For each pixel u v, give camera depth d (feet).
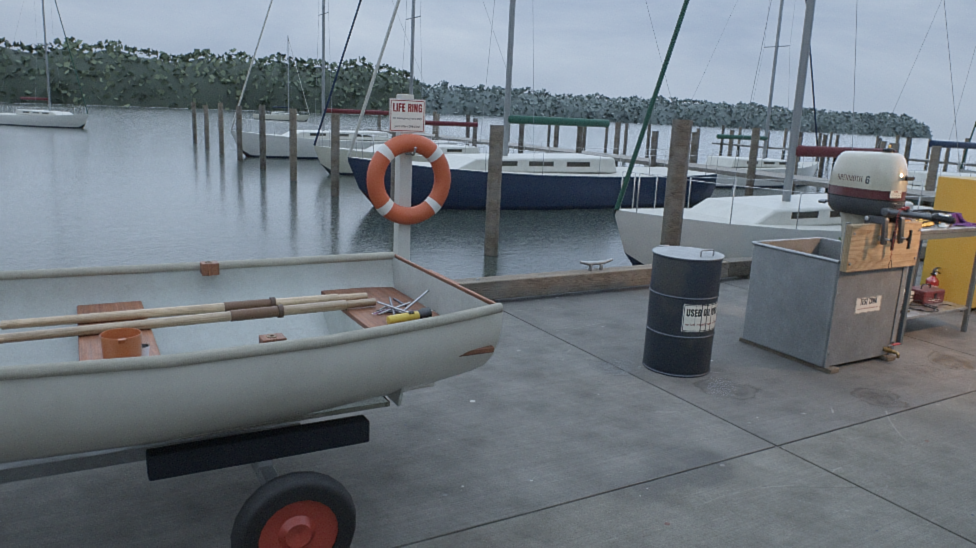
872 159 14.257
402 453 10.417
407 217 16.210
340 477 9.652
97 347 7.941
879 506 9.490
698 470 10.303
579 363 14.591
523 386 13.216
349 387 7.677
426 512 8.908
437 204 16.498
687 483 9.916
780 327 15.514
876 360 15.615
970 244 19.847
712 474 10.201
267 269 10.677
